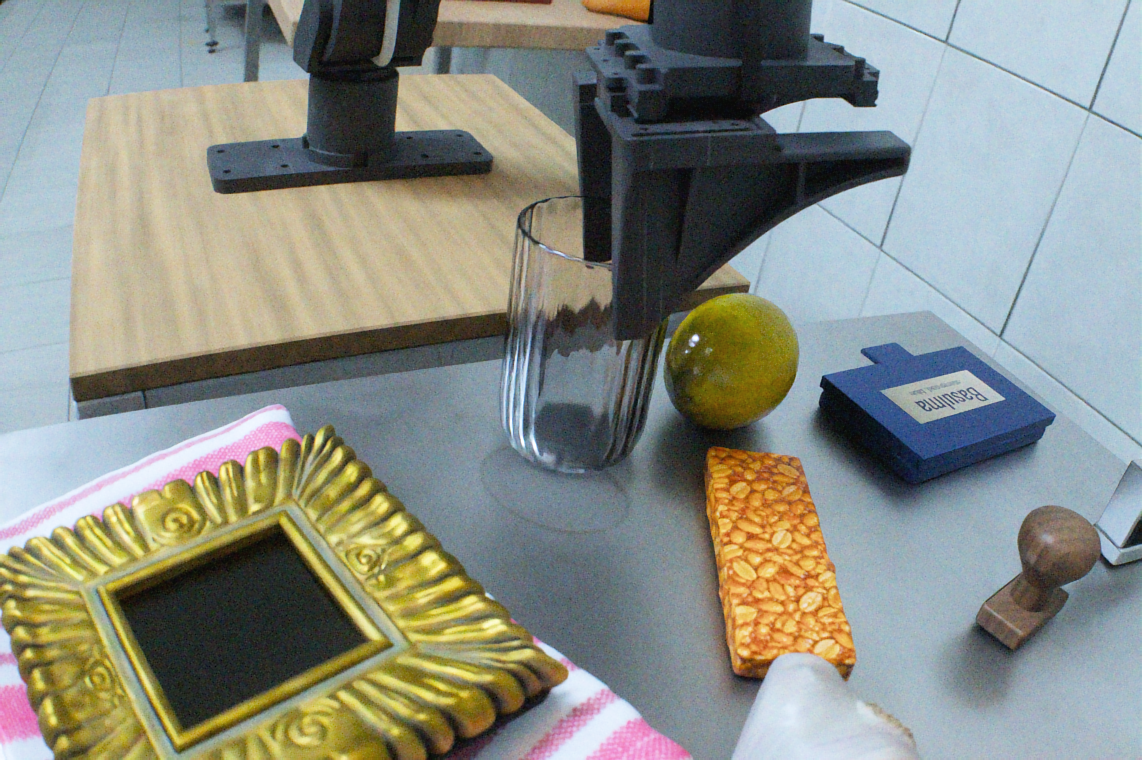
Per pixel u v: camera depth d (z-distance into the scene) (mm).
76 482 296
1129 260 808
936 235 998
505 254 531
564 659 276
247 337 401
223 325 403
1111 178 808
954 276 986
